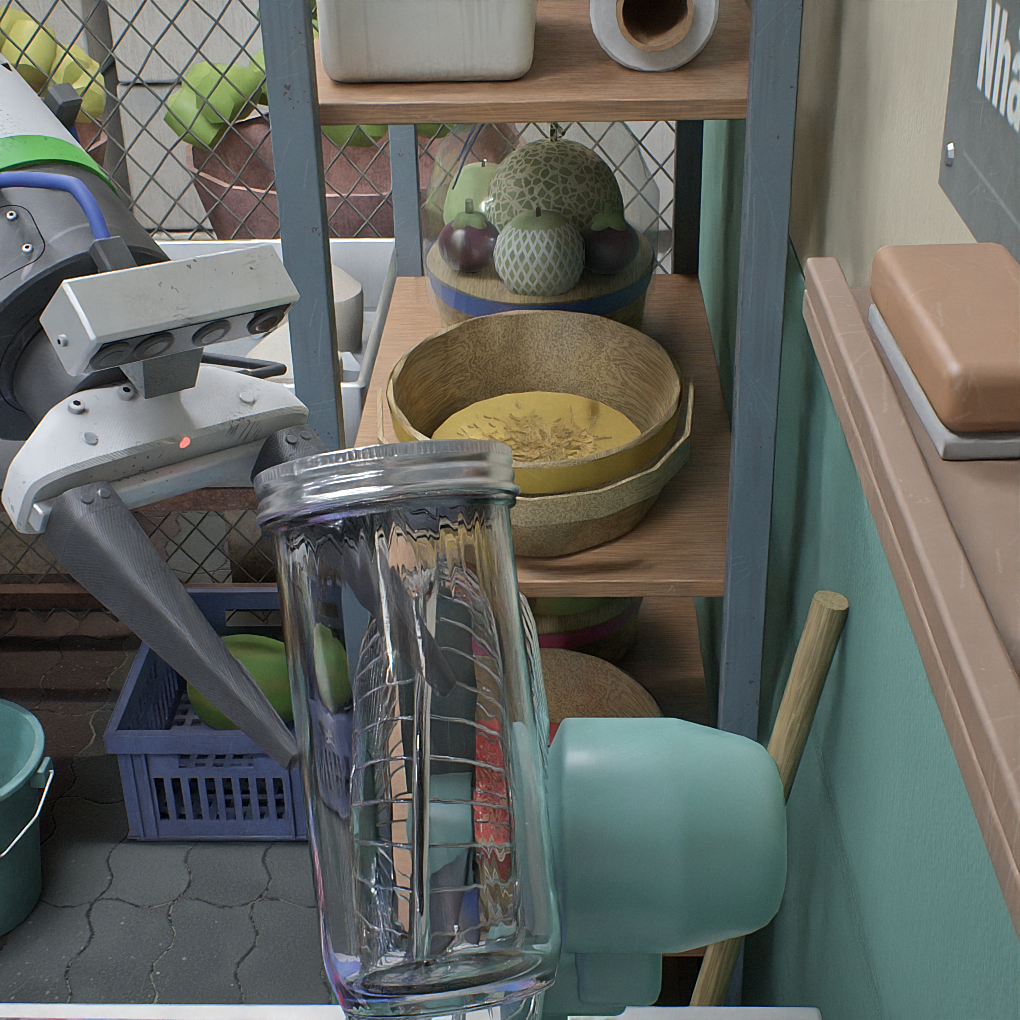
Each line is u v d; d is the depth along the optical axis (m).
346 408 1.942
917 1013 0.854
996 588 0.419
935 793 0.809
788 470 1.341
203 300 0.576
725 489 1.420
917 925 0.853
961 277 0.531
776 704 1.428
